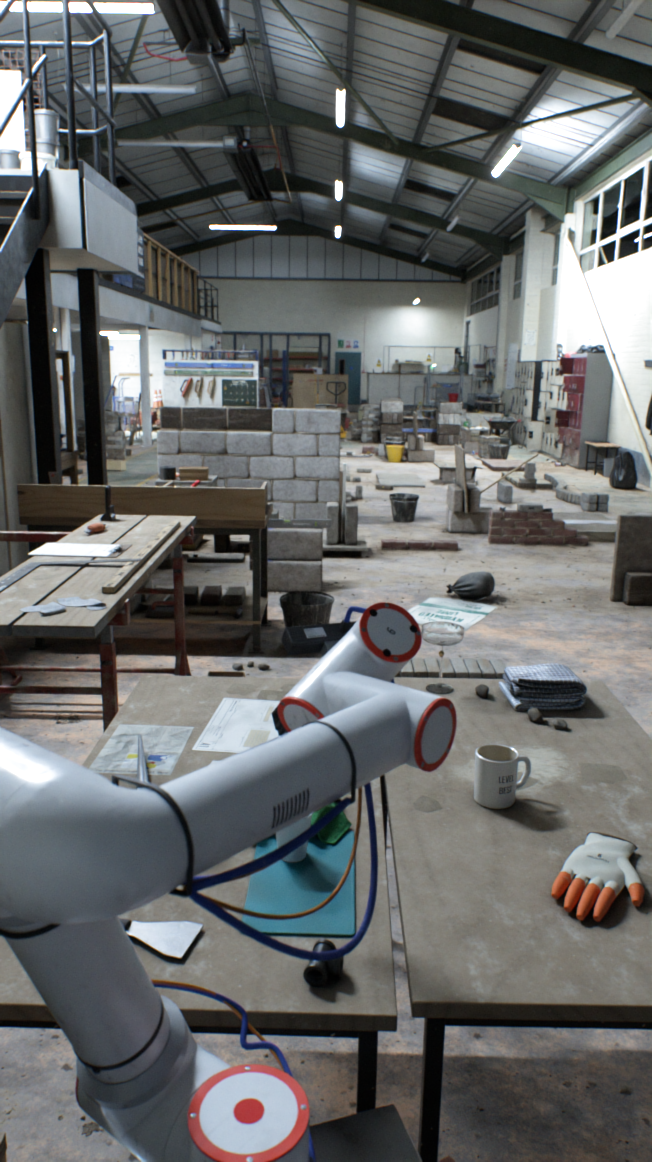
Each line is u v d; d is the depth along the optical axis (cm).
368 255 2898.9
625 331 1299.2
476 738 190.2
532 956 119.8
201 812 67.1
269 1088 86.1
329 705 95.3
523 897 133.2
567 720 200.8
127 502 456.7
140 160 1855.5
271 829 73.3
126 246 640.8
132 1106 84.9
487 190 1832.1
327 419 840.5
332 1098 187.7
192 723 195.7
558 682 205.2
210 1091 85.6
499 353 2225.7
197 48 1027.6
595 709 207.6
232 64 1443.5
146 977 85.4
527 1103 187.3
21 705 399.4
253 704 207.0
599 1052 201.6
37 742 360.8
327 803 80.0
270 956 118.9
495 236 2178.3
